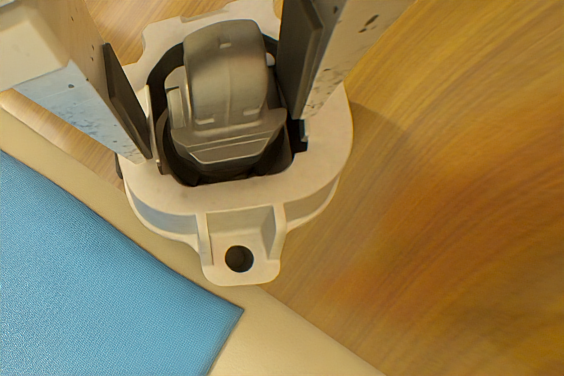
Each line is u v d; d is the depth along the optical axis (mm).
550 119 138
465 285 133
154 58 109
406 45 153
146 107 107
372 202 145
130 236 175
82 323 173
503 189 136
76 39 59
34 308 181
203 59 69
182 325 159
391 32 155
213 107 77
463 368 131
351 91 155
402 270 138
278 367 146
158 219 113
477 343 131
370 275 141
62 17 51
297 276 148
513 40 145
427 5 154
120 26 195
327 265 146
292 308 147
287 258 151
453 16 151
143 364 161
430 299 135
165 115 135
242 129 89
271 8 101
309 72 71
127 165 105
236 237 123
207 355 154
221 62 68
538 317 130
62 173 192
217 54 68
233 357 152
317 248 148
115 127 77
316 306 144
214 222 109
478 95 143
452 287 134
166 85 97
